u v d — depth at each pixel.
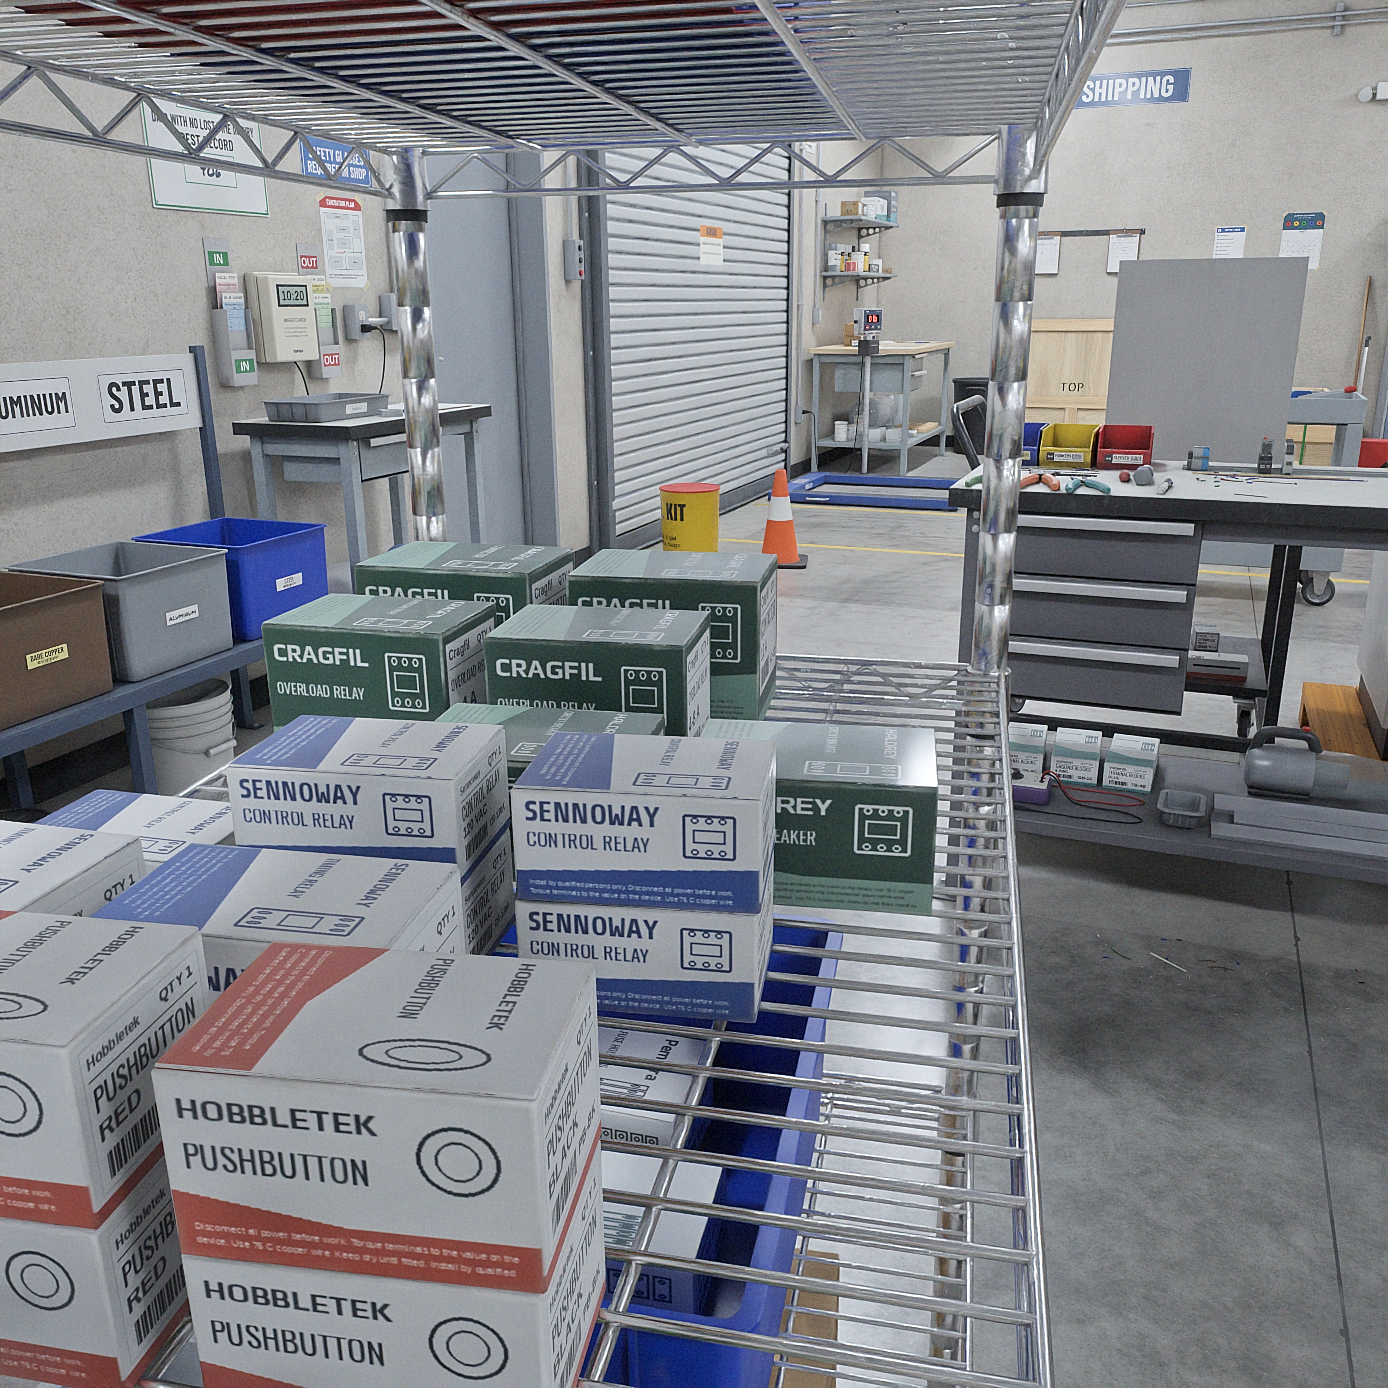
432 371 0.903
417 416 0.905
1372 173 8.914
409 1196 0.259
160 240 3.333
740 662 0.742
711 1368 0.566
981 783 0.673
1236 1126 1.887
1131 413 3.000
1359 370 9.295
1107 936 2.451
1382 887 2.644
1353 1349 1.485
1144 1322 1.527
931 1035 2.127
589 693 0.646
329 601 0.729
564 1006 0.280
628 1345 0.569
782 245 7.903
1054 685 2.415
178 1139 0.264
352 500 3.542
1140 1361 1.471
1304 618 4.857
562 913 0.448
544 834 0.438
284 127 0.727
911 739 0.564
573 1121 0.281
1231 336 2.871
